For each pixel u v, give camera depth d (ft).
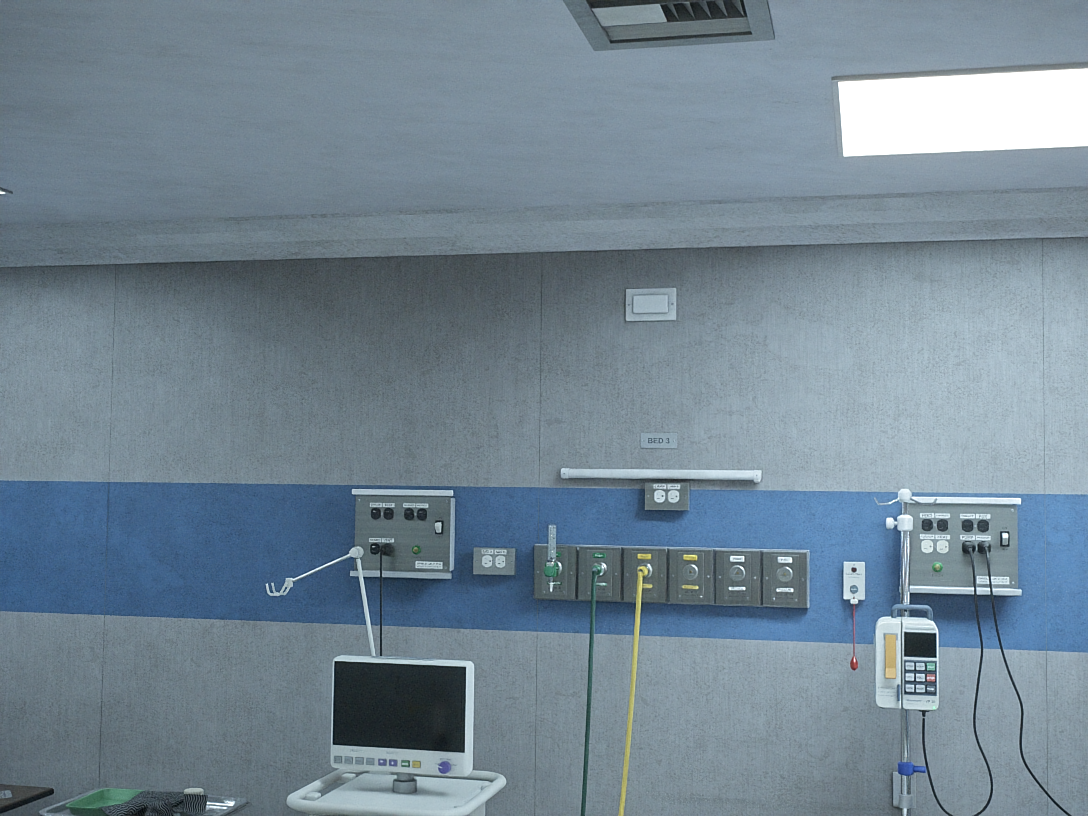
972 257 12.060
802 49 8.047
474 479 12.985
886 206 12.066
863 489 12.150
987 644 11.826
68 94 9.181
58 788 13.786
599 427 12.737
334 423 13.348
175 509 13.682
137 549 13.751
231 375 13.634
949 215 12.030
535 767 12.680
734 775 12.252
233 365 13.636
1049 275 11.901
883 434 12.140
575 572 12.593
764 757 12.201
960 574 11.730
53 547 13.971
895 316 12.180
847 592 12.049
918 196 11.829
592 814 12.524
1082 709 11.617
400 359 13.233
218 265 13.743
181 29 7.837
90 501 13.907
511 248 13.004
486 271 13.088
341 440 13.320
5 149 10.725
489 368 13.020
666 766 12.396
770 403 12.387
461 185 11.794
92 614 13.821
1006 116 9.326
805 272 12.388
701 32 7.758
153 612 13.667
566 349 12.857
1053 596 11.727
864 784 11.989
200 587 13.566
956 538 11.756
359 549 12.463
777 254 12.457
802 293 12.383
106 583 13.807
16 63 8.515
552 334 12.898
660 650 12.475
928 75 8.424
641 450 12.632
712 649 12.367
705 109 9.342
